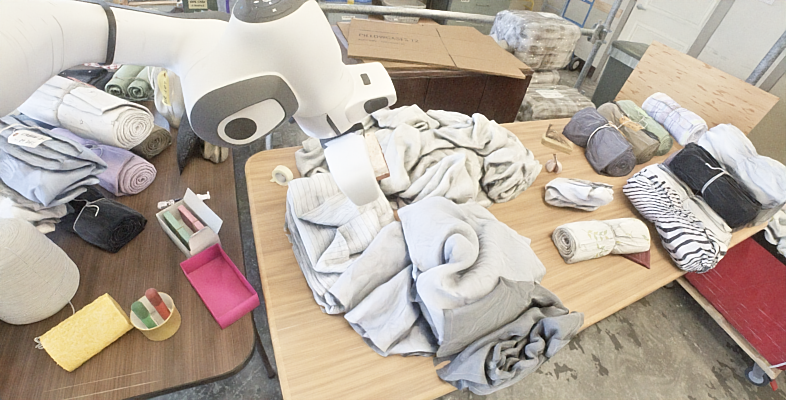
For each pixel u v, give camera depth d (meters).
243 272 0.759
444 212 0.739
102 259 0.718
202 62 0.319
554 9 4.411
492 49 1.663
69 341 0.518
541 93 1.826
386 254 0.688
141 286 0.690
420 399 0.589
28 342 0.564
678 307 1.732
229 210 0.884
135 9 0.322
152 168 0.895
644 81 1.955
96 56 0.313
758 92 1.536
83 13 0.279
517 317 0.679
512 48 1.846
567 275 0.839
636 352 1.508
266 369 1.177
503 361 0.571
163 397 1.128
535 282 0.634
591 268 0.866
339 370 0.607
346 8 1.839
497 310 0.595
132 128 0.770
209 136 0.334
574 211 1.027
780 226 1.233
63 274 0.614
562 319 0.601
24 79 0.234
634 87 2.005
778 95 2.483
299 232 0.767
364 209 0.784
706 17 2.863
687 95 1.787
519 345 0.608
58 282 0.600
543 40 1.859
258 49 0.299
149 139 0.959
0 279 0.507
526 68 1.563
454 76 1.438
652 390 1.376
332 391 0.578
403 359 0.639
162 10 1.951
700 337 1.603
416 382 0.609
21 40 0.222
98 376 0.549
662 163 1.154
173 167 0.970
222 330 0.654
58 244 0.725
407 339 0.630
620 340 1.548
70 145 0.655
